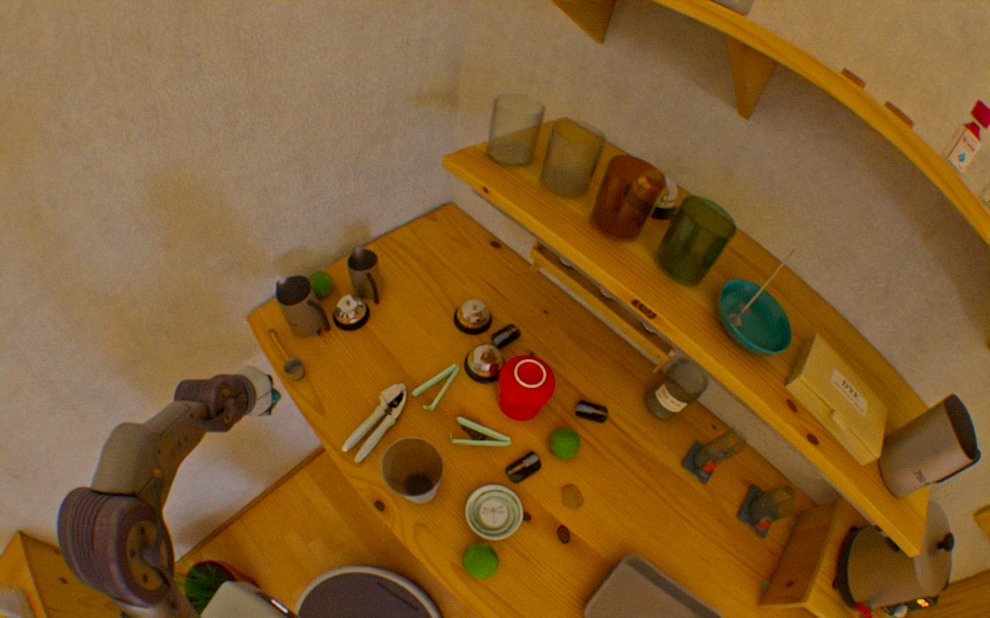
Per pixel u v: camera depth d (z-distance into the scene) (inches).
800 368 15.26
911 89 11.01
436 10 23.91
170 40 10.79
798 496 28.80
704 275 18.83
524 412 27.50
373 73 24.37
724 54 17.27
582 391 31.51
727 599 22.52
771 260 21.42
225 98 16.54
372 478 23.83
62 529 3.42
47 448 12.04
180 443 9.83
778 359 16.49
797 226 19.98
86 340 14.85
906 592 12.70
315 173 26.60
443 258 37.02
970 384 14.39
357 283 30.57
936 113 10.57
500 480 25.84
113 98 9.74
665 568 23.73
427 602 38.39
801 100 15.88
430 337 31.56
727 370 15.43
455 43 27.82
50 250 9.84
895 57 10.72
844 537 20.84
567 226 18.70
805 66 7.62
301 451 49.80
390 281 34.07
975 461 10.00
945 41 7.96
